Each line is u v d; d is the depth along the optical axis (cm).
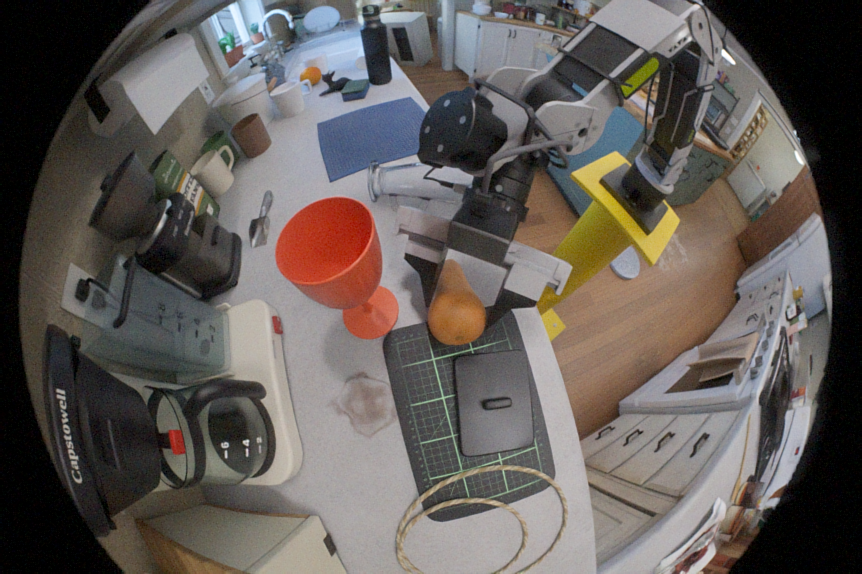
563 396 29.6
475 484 26.1
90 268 12.4
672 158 21.5
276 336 30.8
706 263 136.5
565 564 19.7
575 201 137.7
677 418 56.8
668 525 18.0
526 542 22.0
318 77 58.2
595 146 101.8
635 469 47.7
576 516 23.1
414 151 44.1
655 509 26.9
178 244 23.0
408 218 25.6
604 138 92.8
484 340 32.2
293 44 103.9
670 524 17.9
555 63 13.2
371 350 32.4
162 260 21.8
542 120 13.6
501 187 20.3
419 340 32.4
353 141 46.3
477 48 165.4
